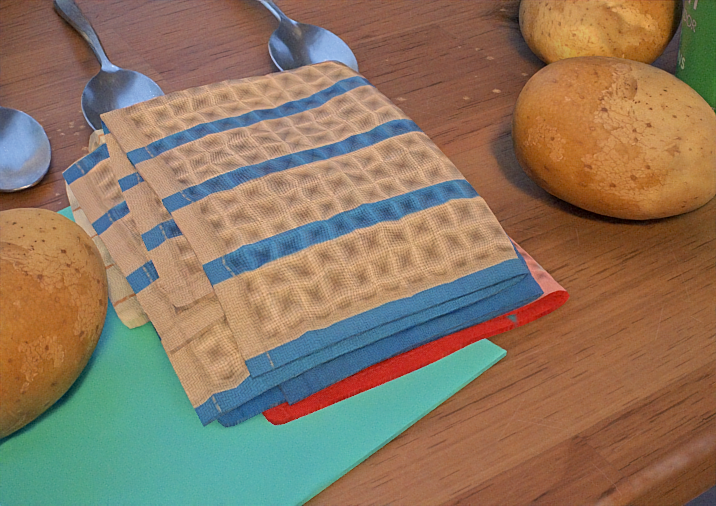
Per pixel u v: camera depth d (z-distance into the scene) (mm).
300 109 433
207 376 356
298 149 408
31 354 314
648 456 351
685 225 456
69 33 594
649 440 356
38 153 482
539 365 386
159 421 356
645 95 422
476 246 392
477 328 394
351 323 368
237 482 336
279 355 358
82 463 339
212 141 412
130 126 419
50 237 344
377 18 611
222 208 381
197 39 588
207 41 586
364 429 356
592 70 428
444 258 388
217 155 404
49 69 559
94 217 402
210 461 342
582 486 340
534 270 414
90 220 401
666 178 415
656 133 414
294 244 373
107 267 408
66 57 570
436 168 407
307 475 339
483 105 534
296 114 430
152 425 354
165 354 382
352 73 450
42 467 337
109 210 401
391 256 381
